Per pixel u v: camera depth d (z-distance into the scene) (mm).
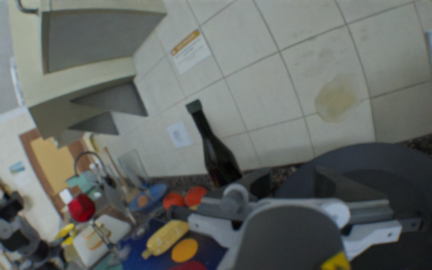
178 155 635
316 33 259
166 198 484
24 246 163
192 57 425
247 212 97
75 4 204
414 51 159
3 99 1078
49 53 259
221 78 411
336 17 224
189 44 413
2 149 1226
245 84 385
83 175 1360
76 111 548
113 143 996
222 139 488
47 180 1607
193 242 329
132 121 733
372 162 212
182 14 388
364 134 276
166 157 688
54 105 374
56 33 225
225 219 101
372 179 194
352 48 232
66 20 215
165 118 589
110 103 535
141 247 364
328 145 331
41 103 309
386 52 195
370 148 217
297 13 260
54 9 172
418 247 75
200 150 557
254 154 450
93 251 377
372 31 196
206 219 102
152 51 496
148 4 351
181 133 557
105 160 1292
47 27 194
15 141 1403
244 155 469
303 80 311
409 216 51
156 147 700
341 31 231
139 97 621
